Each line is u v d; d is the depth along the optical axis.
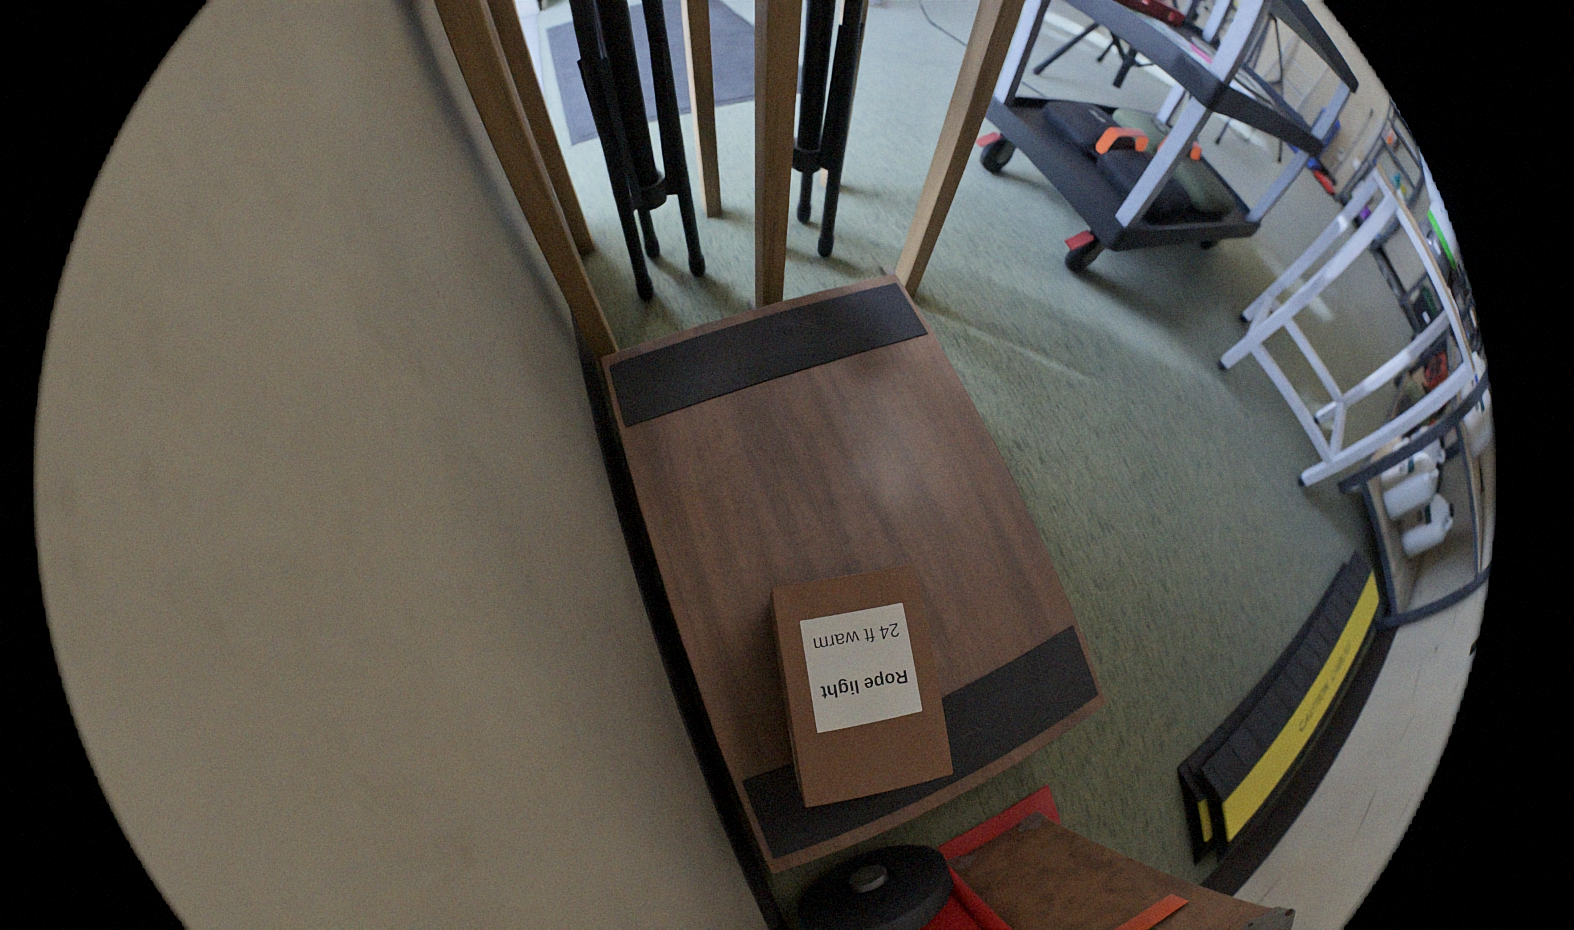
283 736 0.070
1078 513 0.743
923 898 0.402
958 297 0.889
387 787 0.098
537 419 0.396
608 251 0.918
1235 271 1.008
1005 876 0.455
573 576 0.359
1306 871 0.275
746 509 0.572
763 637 0.523
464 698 0.159
